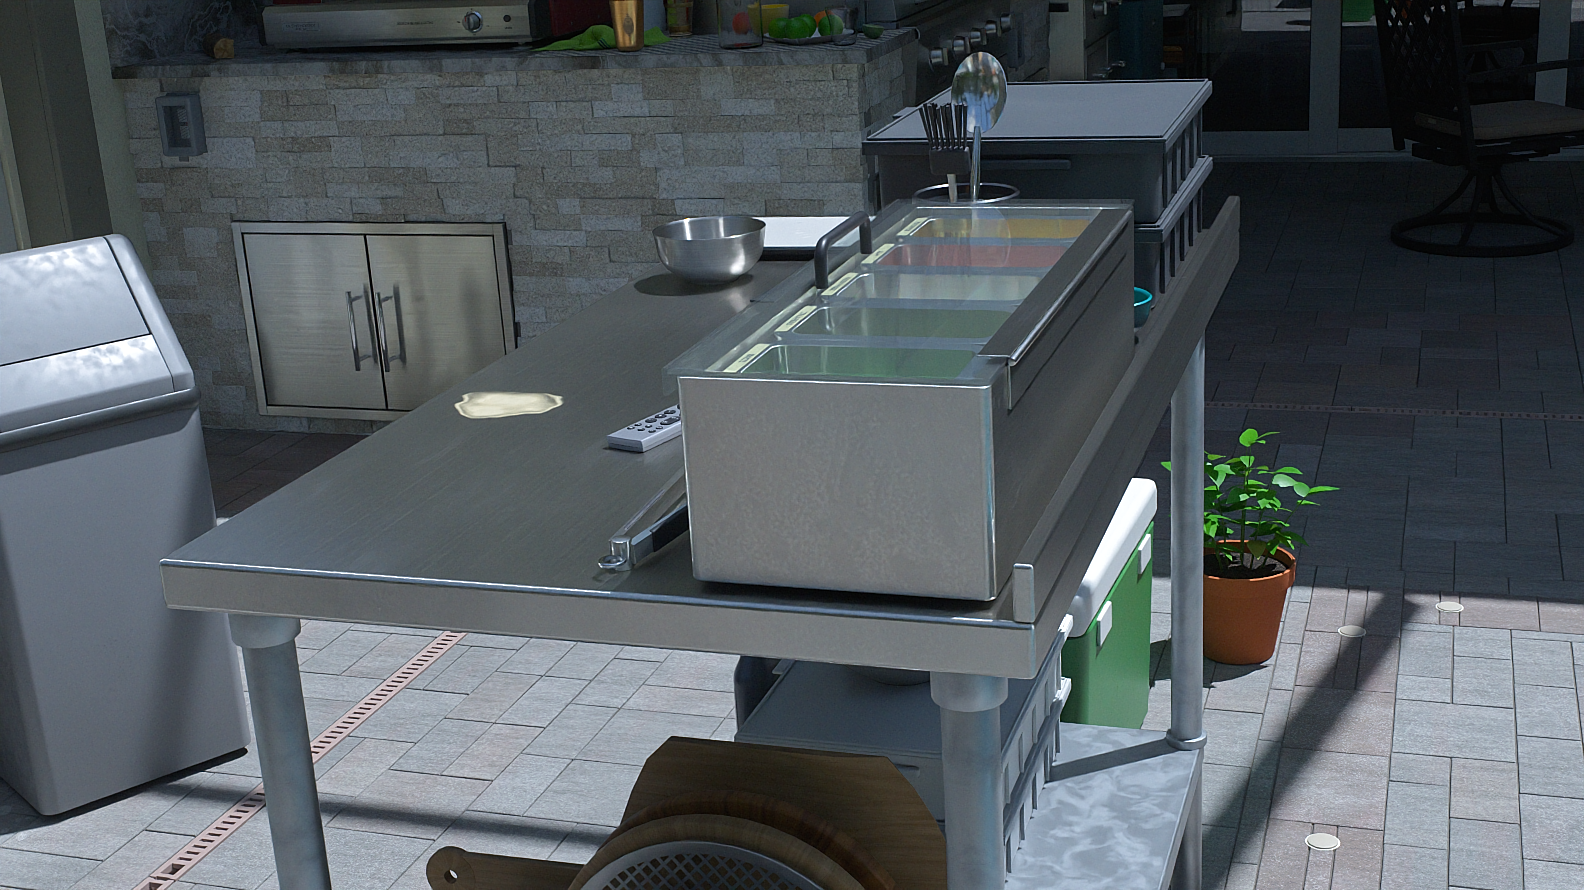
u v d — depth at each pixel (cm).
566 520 146.2
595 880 168.0
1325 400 468.2
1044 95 221.7
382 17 464.1
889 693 226.1
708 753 175.5
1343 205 687.0
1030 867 221.2
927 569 125.5
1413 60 605.8
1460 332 519.1
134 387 293.0
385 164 462.5
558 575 135.4
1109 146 190.2
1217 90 917.9
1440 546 373.9
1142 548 290.9
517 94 446.1
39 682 292.5
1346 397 469.3
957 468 122.7
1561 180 706.3
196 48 502.4
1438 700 311.1
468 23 453.6
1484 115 606.5
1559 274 572.7
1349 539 380.4
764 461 126.9
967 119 191.7
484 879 186.8
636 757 308.8
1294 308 553.6
